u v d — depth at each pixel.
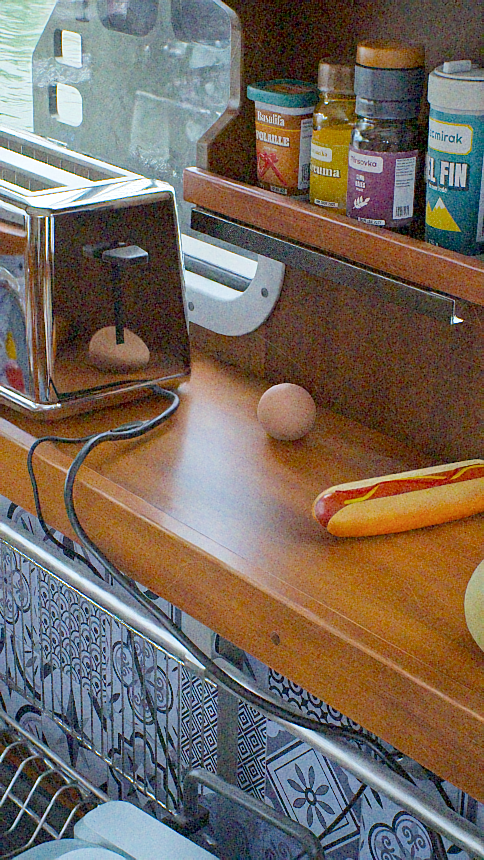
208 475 1.213
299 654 1.029
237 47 1.213
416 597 1.048
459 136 1.046
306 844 0.969
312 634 1.014
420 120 1.178
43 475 1.228
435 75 1.048
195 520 1.144
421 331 1.233
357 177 1.121
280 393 1.251
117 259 1.254
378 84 1.092
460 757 0.933
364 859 1.138
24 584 1.432
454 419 1.227
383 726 0.980
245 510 1.160
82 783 1.344
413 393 1.255
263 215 1.165
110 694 1.359
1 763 1.472
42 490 1.234
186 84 1.750
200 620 1.108
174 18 1.748
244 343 1.404
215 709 1.241
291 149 1.195
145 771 1.305
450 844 1.063
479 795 0.927
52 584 1.393
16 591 1.446
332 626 1.001
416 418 1.259
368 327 1.278
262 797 1.219
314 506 1.120
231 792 1.007
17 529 1.338
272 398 1.252
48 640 1.421
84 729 1.407
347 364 1.307
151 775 1.337
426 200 1.084
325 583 1.063
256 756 1.213
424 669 0.956
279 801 1.203
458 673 0.965
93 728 1.394
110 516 1.167
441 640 0.999
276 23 1.222
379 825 1.116
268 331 1.375
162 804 1.299
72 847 0.977
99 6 1.846
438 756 0.947
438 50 1.150
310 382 1.347
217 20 1.709
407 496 1.115
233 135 1.229
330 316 1.310
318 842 0.970
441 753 0.945
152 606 1.132
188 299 1.446
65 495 1.187
